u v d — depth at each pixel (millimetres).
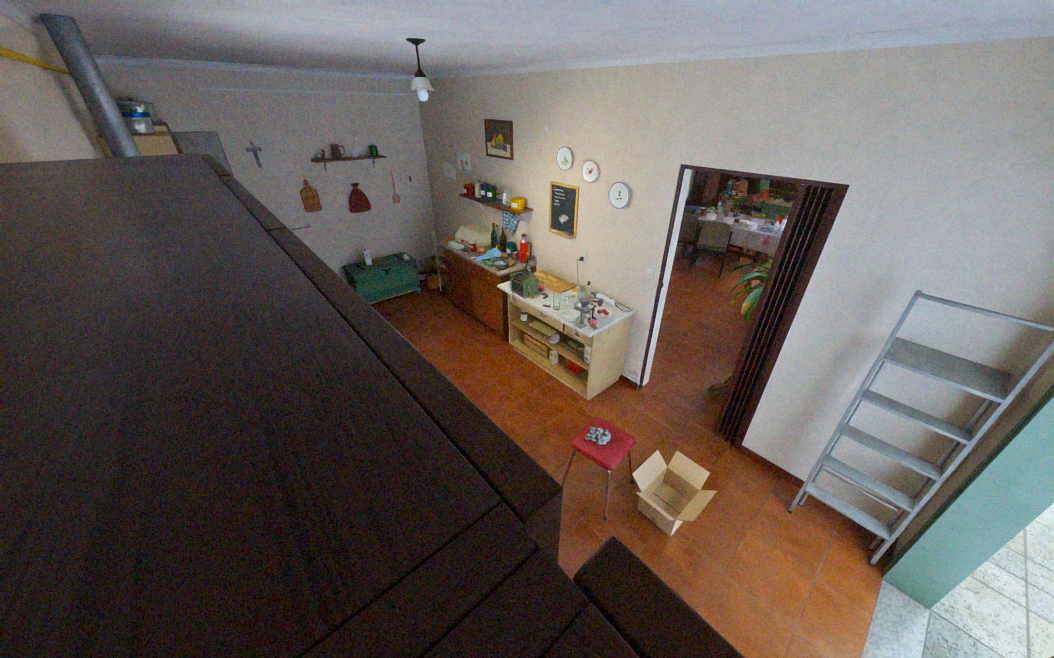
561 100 3065
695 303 5088
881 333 2008
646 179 2734
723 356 4017
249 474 122
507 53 2511
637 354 3373
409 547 103
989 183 1570
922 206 1737
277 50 2532
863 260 1963
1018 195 1525
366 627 87
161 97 3288
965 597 2060
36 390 155
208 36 2008
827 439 2396
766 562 2204
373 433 138
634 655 83
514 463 131
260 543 103
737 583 2107
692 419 3203
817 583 2110
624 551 105
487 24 1597
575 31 1722
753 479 2694
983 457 1747
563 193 3377
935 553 1896
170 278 254
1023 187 1509
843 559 2224
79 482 119
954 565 1853
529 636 86
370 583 95
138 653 82
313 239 4517
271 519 109
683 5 1250
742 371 2752
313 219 4435
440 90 4280
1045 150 1442
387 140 4645
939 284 1781
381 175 4755
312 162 4213
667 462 2813
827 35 1728
